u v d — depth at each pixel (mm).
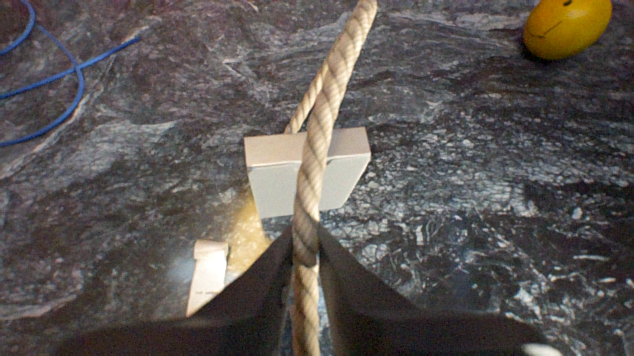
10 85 243
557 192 266
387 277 219
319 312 205
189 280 203
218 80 269
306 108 250
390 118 276
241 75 274
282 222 226
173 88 260
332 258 94
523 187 264
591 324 224
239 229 220
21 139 223
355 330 69
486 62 320
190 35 286
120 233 209
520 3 368
